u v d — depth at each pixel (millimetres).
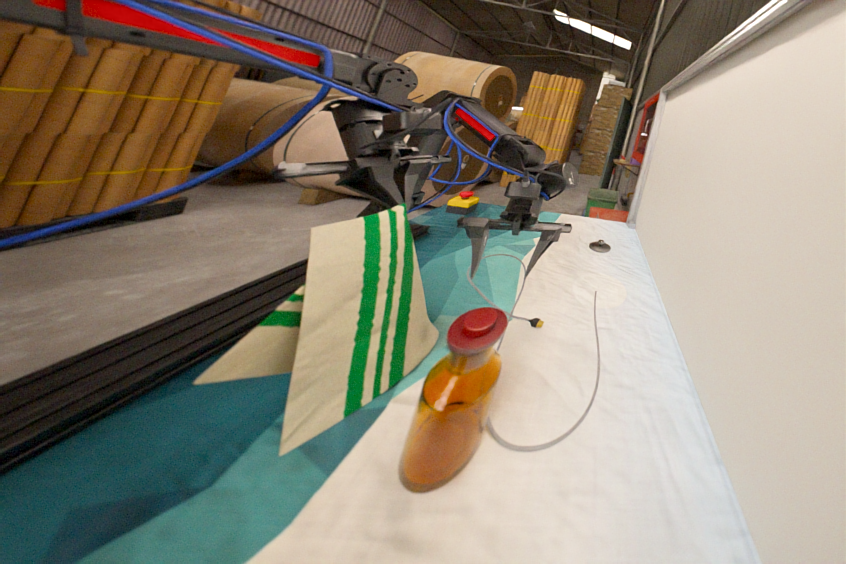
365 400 263
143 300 954
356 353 258
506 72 3159
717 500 236
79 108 1159
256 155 259
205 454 212
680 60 2165
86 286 972
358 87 302
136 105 1307
